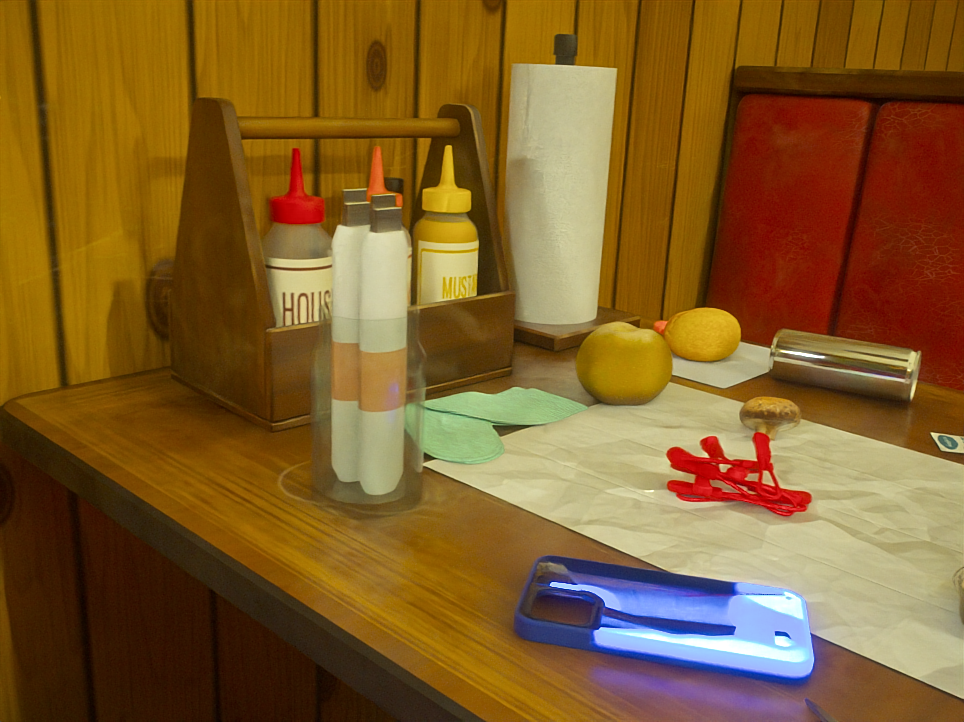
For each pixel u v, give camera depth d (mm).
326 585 542
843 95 1436
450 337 877
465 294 896
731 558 593
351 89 1013
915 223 1372
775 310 1530
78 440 732
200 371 837
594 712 444
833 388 934
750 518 651
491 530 618
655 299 1546
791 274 1506
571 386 921
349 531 608
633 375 838
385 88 1046
